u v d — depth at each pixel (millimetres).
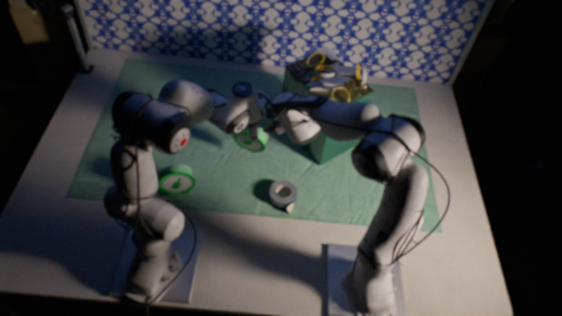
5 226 1642
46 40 2496
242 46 2256
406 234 1248
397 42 2184
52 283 1524
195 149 1944
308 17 2104
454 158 2038
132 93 1130
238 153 1950
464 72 2708
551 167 3073
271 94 2202
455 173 1982
